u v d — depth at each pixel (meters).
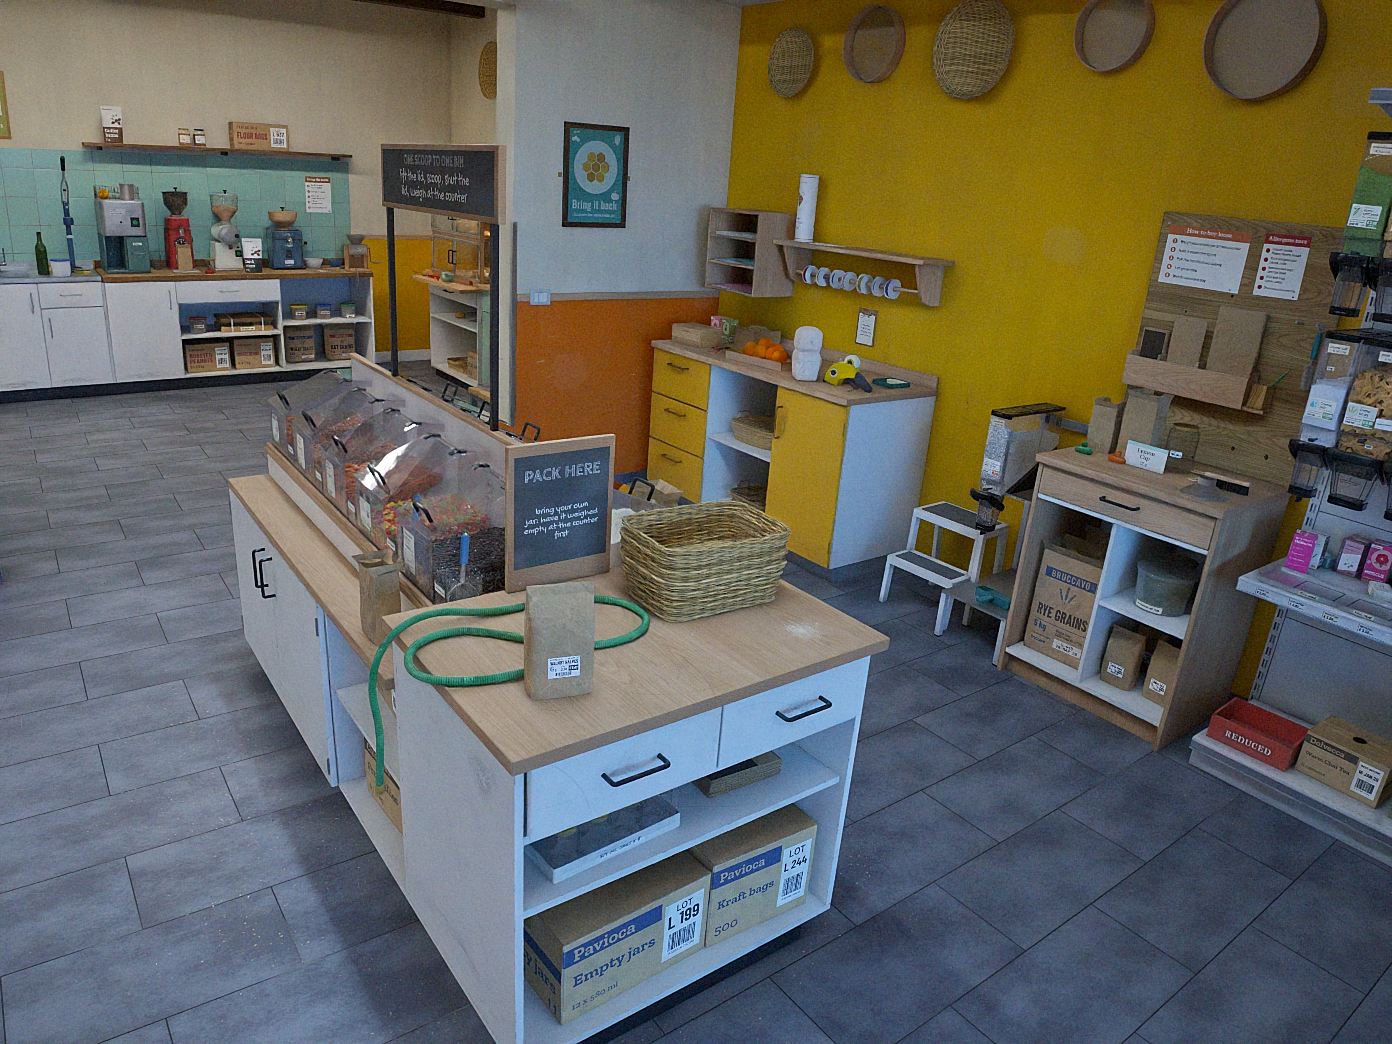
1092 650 3.398
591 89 4.691
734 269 5.300
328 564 2.536
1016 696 3.514
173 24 6.758
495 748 1.542
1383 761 2.717
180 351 6.991
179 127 7.004
